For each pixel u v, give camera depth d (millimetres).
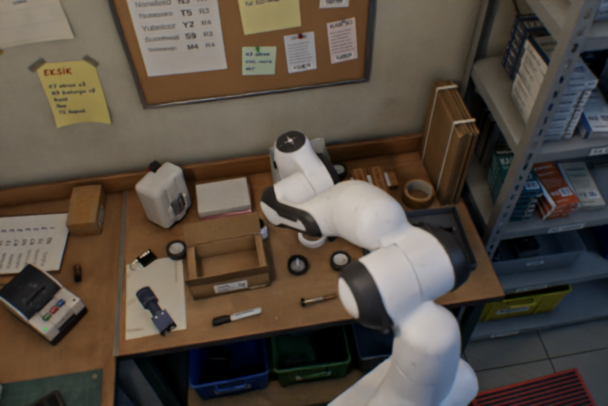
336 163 1789
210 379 2088
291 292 1549
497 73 1571
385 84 1659
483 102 1782
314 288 1554
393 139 1814
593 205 1667
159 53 1440
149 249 1634
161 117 1625
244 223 1565
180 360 2328
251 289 1556
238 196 1703
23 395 1384
